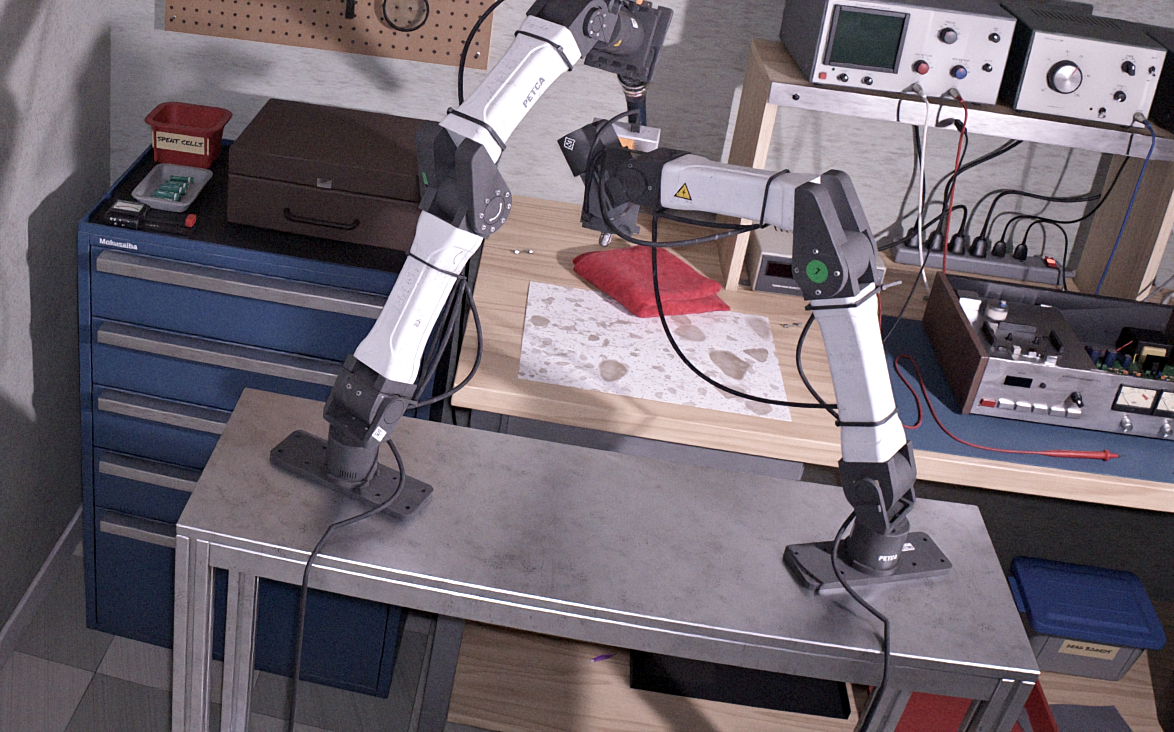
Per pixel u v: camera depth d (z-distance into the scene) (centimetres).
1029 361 156.9
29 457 228.4
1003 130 168.9
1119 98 161.6
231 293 194.8
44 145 215.4
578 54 139.3
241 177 201.2
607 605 125.1
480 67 218.7
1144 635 186.8
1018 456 148.9
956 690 116.3
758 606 124.4
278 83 233.6
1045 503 217.6
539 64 136.8
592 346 175.7
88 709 217.6
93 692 221.7
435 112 226.6
